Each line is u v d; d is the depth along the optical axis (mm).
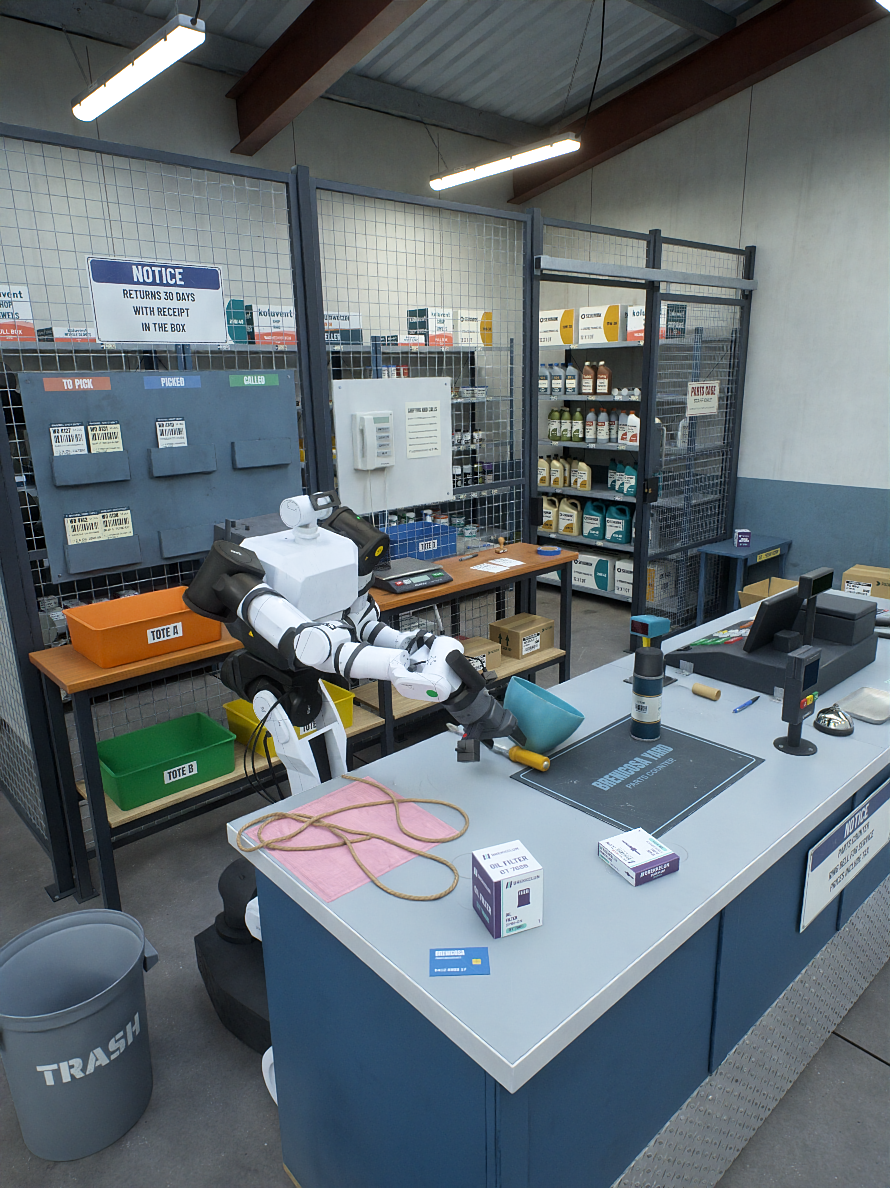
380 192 3108
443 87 5224
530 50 4911
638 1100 1331
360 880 1311
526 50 4904
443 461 3572
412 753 1746
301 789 1971
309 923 1358
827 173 4668
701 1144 1546
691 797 1538
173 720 2834
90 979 2044
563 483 6106
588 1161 1250
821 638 2167
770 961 1631
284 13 4198
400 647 2102
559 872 1322
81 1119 1799
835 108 4573
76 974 2030
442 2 4315
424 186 5691
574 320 5677
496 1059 978
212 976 2150
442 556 3720
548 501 6259
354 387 3175
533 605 4202
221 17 4158
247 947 2240
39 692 2584
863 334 4690
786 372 5065
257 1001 2047
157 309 2625
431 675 1498
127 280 2546
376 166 5395
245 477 2938
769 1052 1715
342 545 1853
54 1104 1770
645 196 5551
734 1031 1568
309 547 1795
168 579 4942
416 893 1276
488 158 4814
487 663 3581
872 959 2132
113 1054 1808
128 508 2660
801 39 4533
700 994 1424
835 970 1928
